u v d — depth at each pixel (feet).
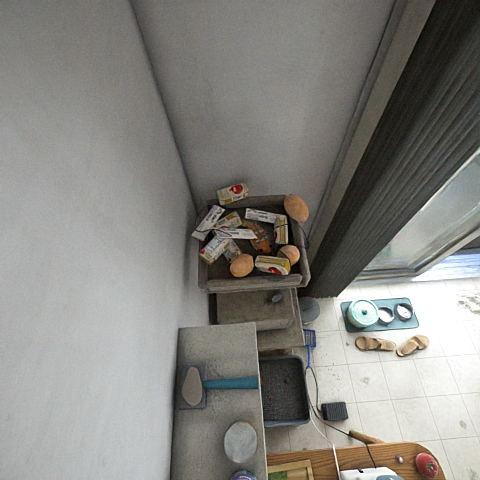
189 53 1.910
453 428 5.240
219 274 2.727
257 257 2.627
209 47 1.885
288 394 5.424
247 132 2.536
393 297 6.548
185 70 2.008
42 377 0.739
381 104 2.042
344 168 2.830
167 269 2.012
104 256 1.113
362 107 2.348
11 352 0.648
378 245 4.063
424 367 5.777
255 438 1.742
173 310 2.099
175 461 1.782
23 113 0.736
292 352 5.854
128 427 1.221
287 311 3.914
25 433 0.672
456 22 1.585
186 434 1.855
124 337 1.242
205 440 1.837
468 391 5.550
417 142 2.324
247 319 3.871
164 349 1.812
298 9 1.731
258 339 4.571
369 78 2.125
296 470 3.015
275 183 3.205
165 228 2.032
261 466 1.767
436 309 6.396
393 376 5.695
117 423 1.126
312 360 5.859
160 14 1.702
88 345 0.960
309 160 2.914
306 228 4.191
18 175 0.705
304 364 5.821
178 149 2.653
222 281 2.515
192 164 2.841
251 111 2.346
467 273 6.835
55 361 0.793
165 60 1.938
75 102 0.982
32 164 0.755
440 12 1.533
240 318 3.868
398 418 5.326
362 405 5.439
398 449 3.116
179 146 2.622
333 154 2.862
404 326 6.194
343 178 2.888
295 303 4.876
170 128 2.406
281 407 5.314
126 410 1.213
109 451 1.050
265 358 5.489
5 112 0.678
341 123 2.524
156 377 1.624
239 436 1.755
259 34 1.838
